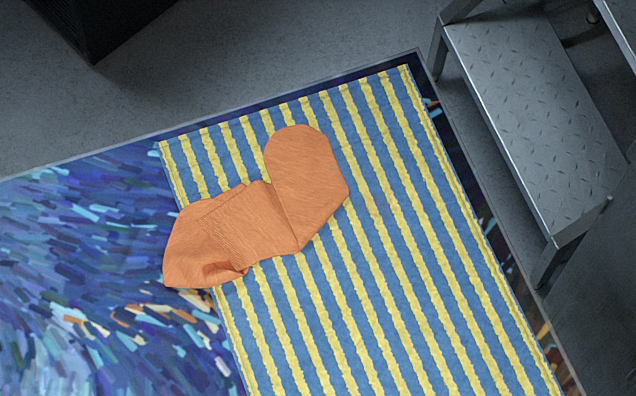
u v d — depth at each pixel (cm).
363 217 130.8
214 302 126.9
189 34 241.1
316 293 127.3
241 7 243.6
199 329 125.9
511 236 224.9
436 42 224.3
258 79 237.4
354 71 138.0
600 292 159.9
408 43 240.7
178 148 133.8
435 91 137.0
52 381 123.6
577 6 243.9
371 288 127.6
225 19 242.5
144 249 129.4
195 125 135.2
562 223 203.6
